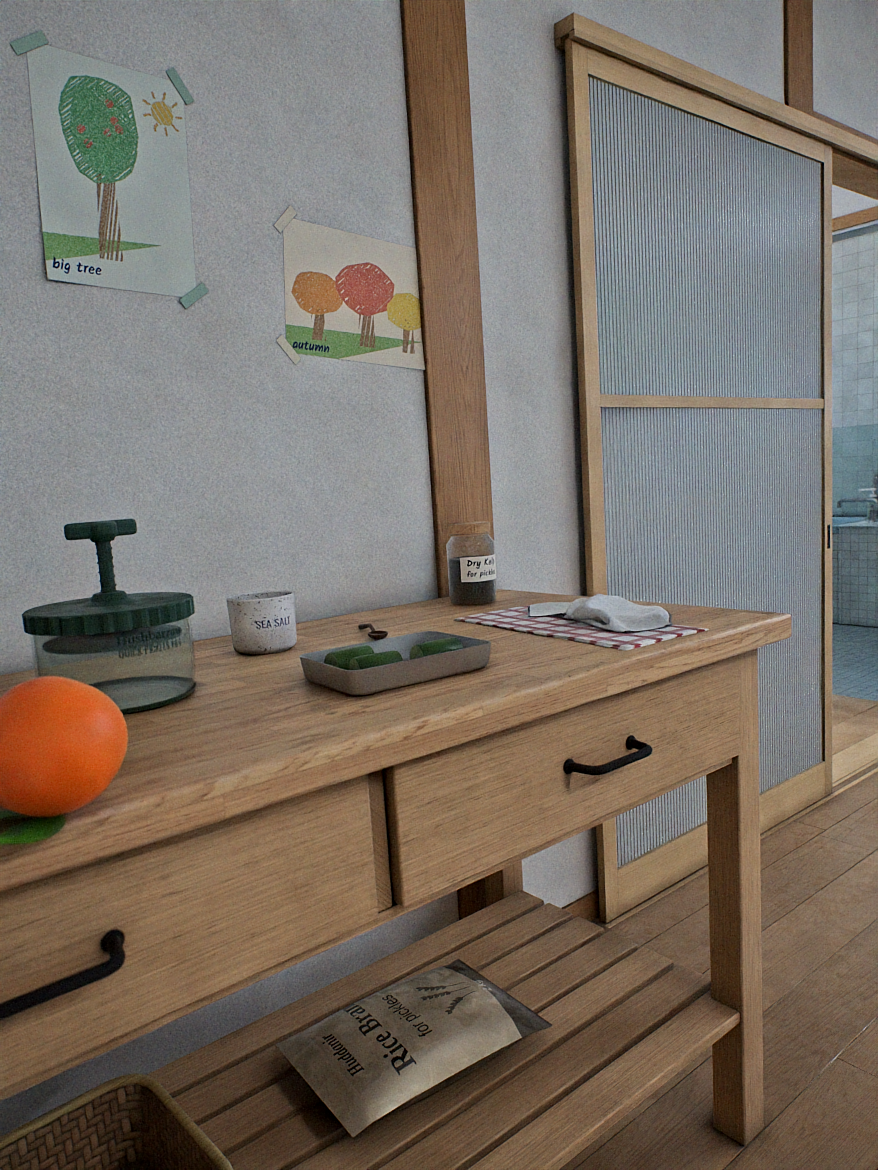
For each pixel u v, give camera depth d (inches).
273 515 55.88
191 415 51.90
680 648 42.25
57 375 46.91
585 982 55.57
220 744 30.45
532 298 69.53
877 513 212.08
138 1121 41.49
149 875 26.73
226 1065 49.27
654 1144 52.73
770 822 96.54
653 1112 55.34
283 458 56.07
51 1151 39.24
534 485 71.10
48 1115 39.17
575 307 71.71
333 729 31.43
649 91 74.80
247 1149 42.74
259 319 54.34
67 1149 39.71
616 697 40.95
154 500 50.80
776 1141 52.35
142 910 26.66
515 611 55.12
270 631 46.36
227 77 51.95
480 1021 47.41
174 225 50.42
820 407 97.69
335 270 57.56
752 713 49.25
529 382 69.95
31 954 24.63
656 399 78.38
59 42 45.87
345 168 57.61
